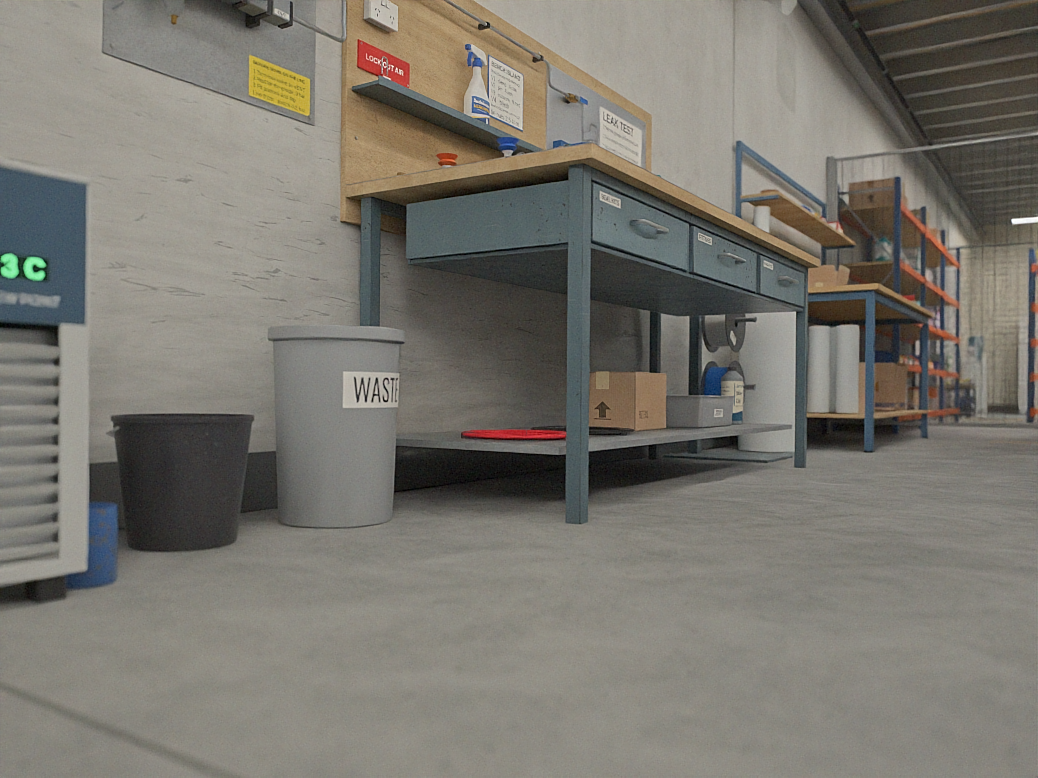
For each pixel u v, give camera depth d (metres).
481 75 2.916
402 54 2.580
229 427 1.653
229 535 1.694
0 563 1.209
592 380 2.939
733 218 2.736
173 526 1.613
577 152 1.978
